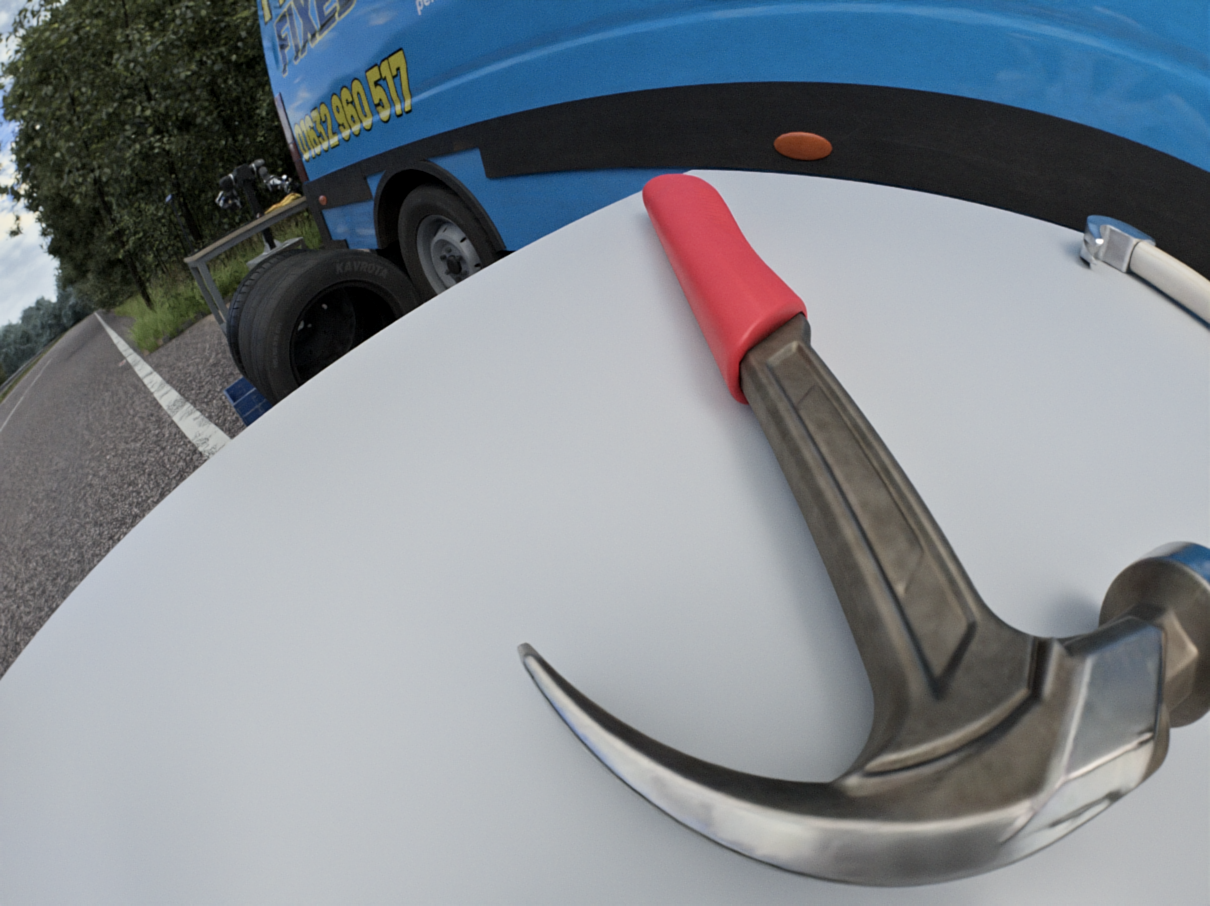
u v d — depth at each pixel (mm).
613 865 57
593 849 59
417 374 183
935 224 241
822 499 81
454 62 999
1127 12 201
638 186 976
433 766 72
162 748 71
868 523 74
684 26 664
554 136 995
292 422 176
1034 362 127
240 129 5244
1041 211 492
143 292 5036
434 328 215
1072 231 230
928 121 533
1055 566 75
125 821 54
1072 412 107
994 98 444
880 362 140
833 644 79
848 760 62
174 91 3556
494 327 202
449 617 97
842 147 655
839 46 544
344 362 209
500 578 104
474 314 218
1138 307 145
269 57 1460
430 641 93
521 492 123
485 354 185
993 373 127
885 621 60
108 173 6581
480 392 164
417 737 77
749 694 75
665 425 134
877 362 141
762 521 104
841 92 591
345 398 181
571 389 155
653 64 754
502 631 93
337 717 81
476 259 1646
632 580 98
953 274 184
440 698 83
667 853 57
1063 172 430
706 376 149
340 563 114
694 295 151
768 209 283
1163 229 346
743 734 70
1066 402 110
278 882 52
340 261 1216
